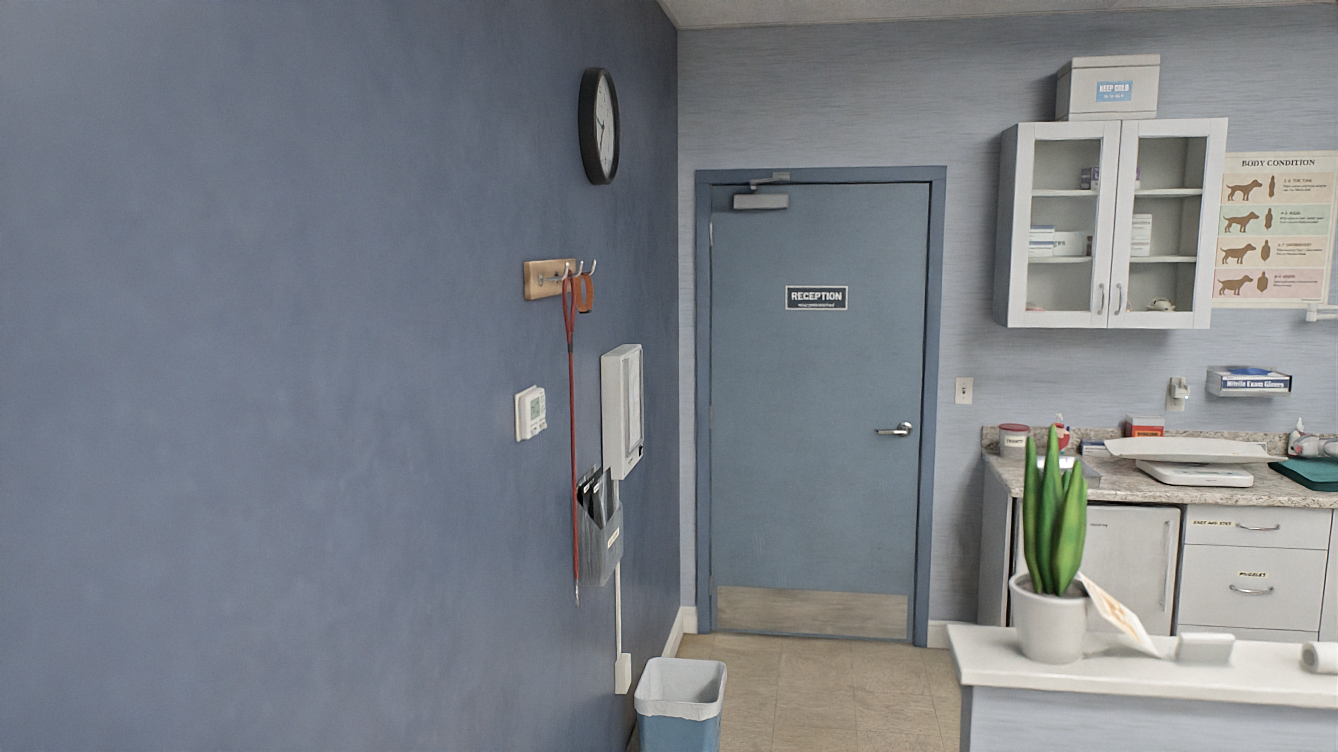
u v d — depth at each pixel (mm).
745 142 3853
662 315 3598
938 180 3747
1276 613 3253
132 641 834
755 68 3799
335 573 1184
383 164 1292
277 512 1054
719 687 3144
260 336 1016
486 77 1679
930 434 3918
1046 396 3834
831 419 3987
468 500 1631
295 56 1072
